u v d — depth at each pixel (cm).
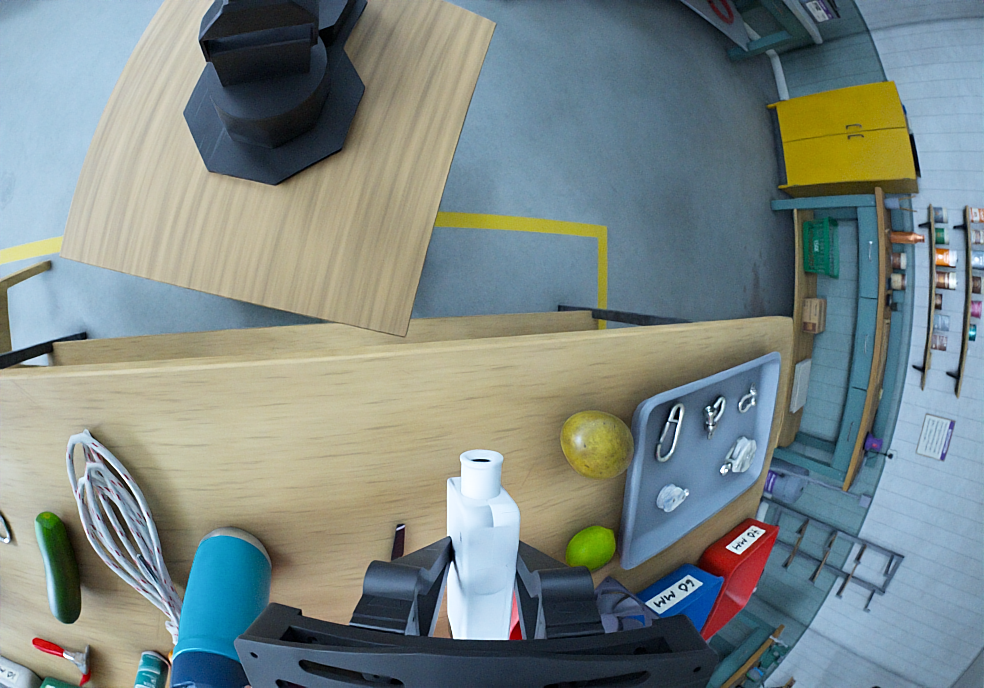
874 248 138.1
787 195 217.1
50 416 19.2
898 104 101.2
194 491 26.3
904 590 107.3
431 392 34.2
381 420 32.7
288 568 30.4
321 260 39.6
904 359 148.0
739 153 183.8
